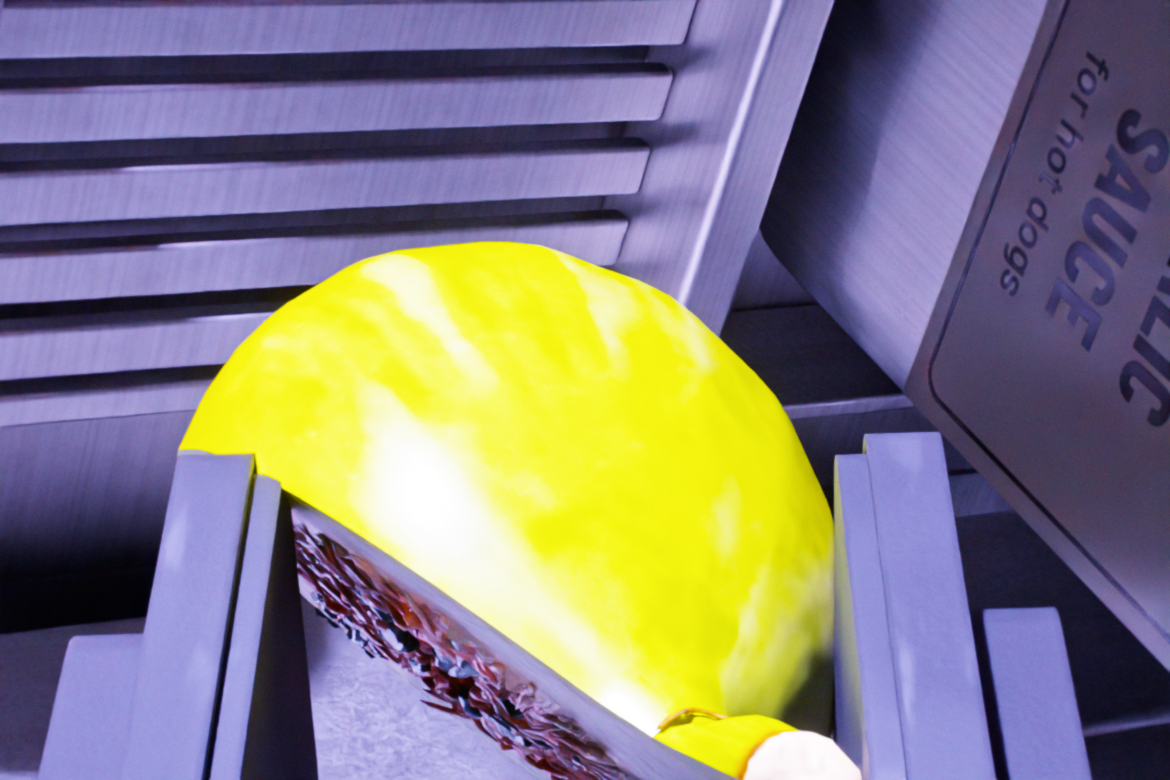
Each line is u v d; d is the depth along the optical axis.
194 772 0.196
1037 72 0.514
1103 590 0.511
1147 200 0.496
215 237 0.529
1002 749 0.208
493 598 0.217
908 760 0.195
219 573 0.213
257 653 0.208
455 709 0.259
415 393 0.223
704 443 0.229
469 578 0.217
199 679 0.204
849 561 0.214
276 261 0.536
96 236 0.528
